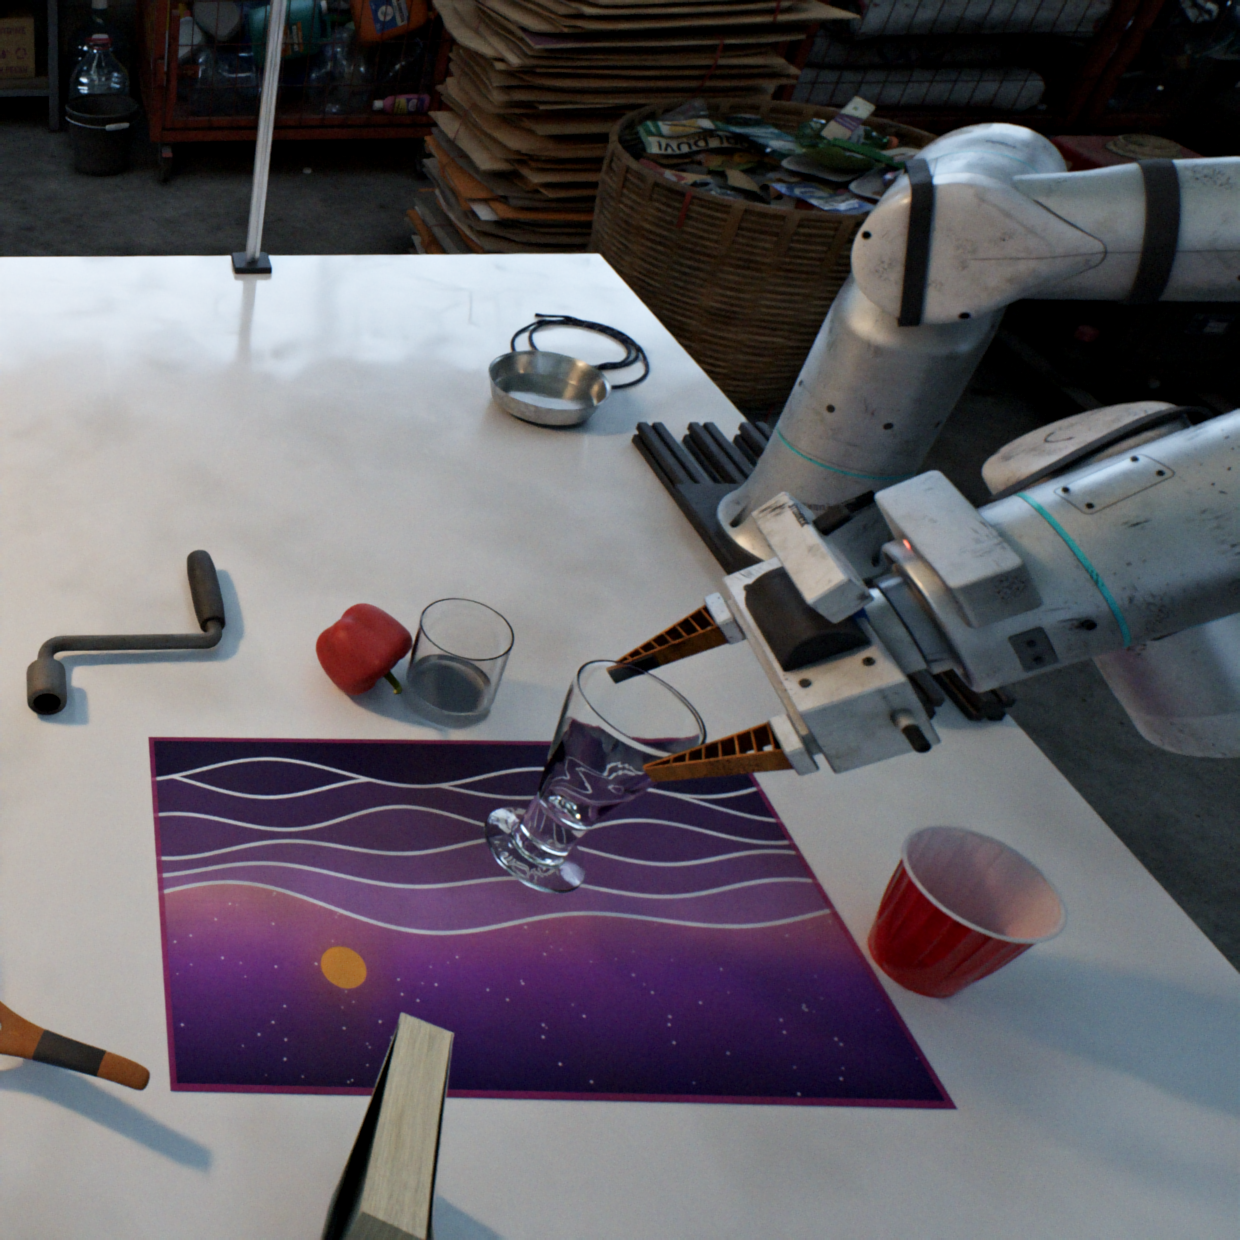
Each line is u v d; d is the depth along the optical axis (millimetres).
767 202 2291
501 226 3007
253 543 1234
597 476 1322
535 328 1609
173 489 1319
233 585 1178
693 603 1141
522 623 1123
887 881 878
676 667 1069
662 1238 683
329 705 1039
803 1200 698
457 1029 789
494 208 2933
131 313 1682
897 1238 681
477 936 847
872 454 1038
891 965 808
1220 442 581
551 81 2706
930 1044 775
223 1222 695
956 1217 689
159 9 3770
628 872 889
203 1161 724
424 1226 536
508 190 2938
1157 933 838
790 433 1092
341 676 1021
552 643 1099
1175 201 787
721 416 1421
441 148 3279
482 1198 703
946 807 933
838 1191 702
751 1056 770
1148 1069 758
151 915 868
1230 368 2705
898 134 2497
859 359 1008
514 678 1062
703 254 2246
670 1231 686
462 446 1378
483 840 916
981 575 595
